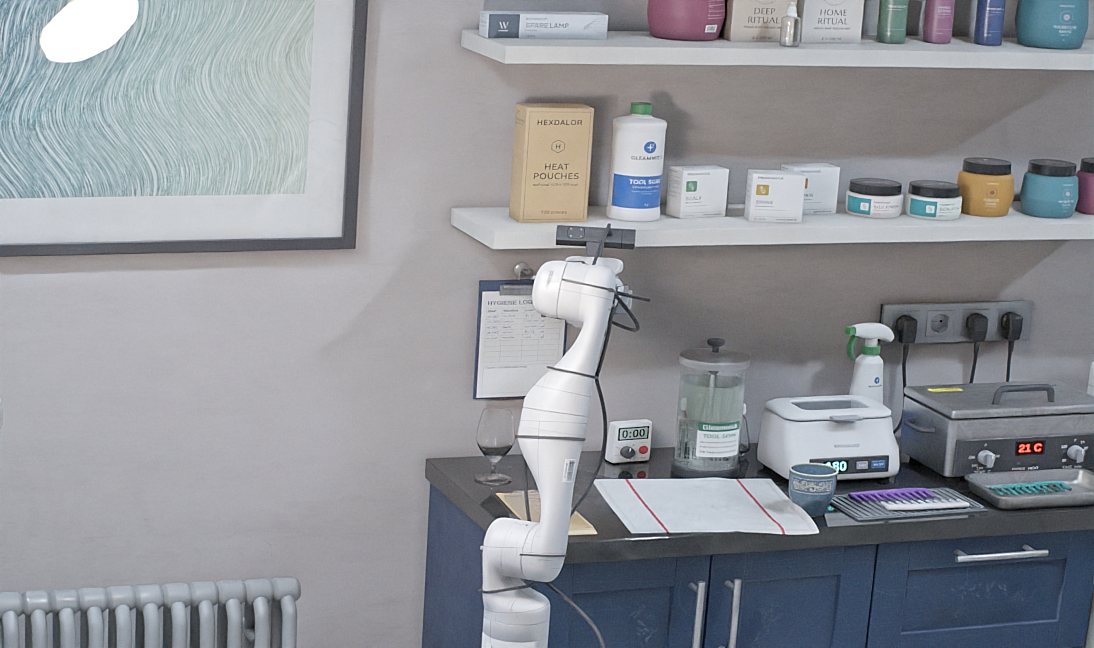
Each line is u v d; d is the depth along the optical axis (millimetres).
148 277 4346
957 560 4393
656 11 4397
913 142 4751
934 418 4622
